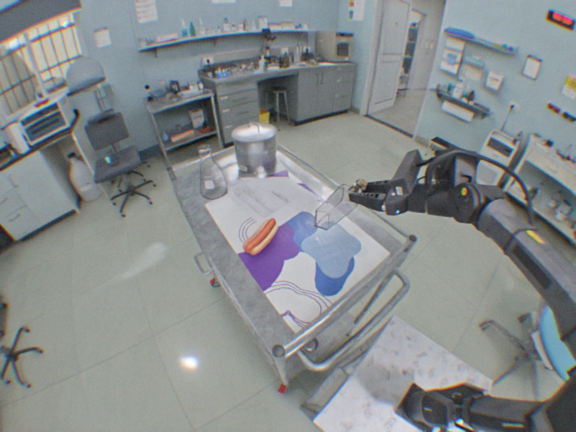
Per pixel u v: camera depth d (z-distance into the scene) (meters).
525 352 0.821
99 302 1.246
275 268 0.552
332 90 3.102
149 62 1.979
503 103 1.791
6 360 0.736
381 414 0.342
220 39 2.288
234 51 2.485
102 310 1.208
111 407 0.789
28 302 1.121
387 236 0.624
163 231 1.746
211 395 0.933
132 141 2.367
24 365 0.776
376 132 3.118
